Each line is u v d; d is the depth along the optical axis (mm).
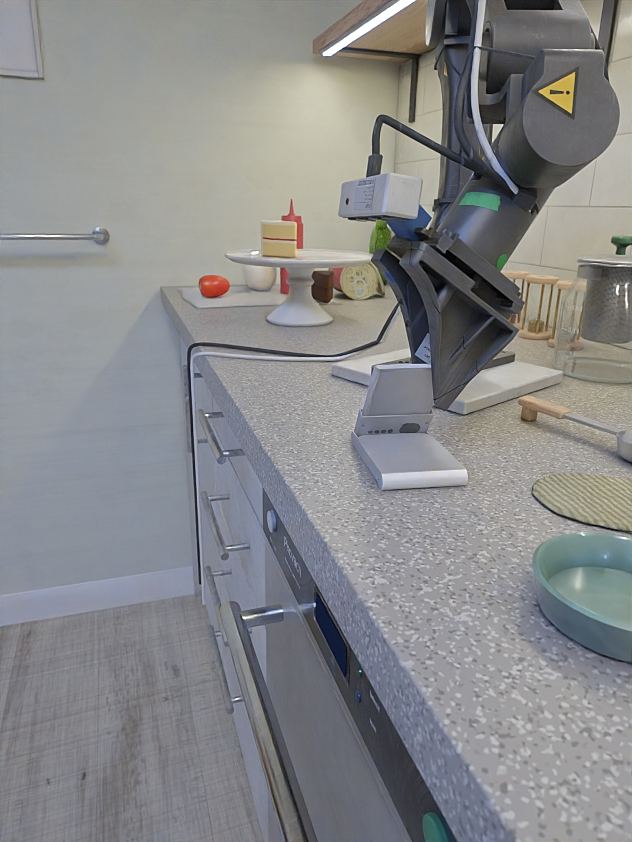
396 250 453
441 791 250
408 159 1525
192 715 1394
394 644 290
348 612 344
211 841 1118
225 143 1467
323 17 1445
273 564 649
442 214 646
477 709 253
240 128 1466
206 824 1148
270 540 638
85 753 1292
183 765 1268
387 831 389
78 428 1574
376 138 428
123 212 1446
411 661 279
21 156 1348
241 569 944
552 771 226
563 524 404
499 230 432
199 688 1470
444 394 468
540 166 376
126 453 1634
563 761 230
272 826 794
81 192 1406
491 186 432
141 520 1708
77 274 1459
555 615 297
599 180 943
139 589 1766
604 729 245
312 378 734
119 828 1138
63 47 1309
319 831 558
